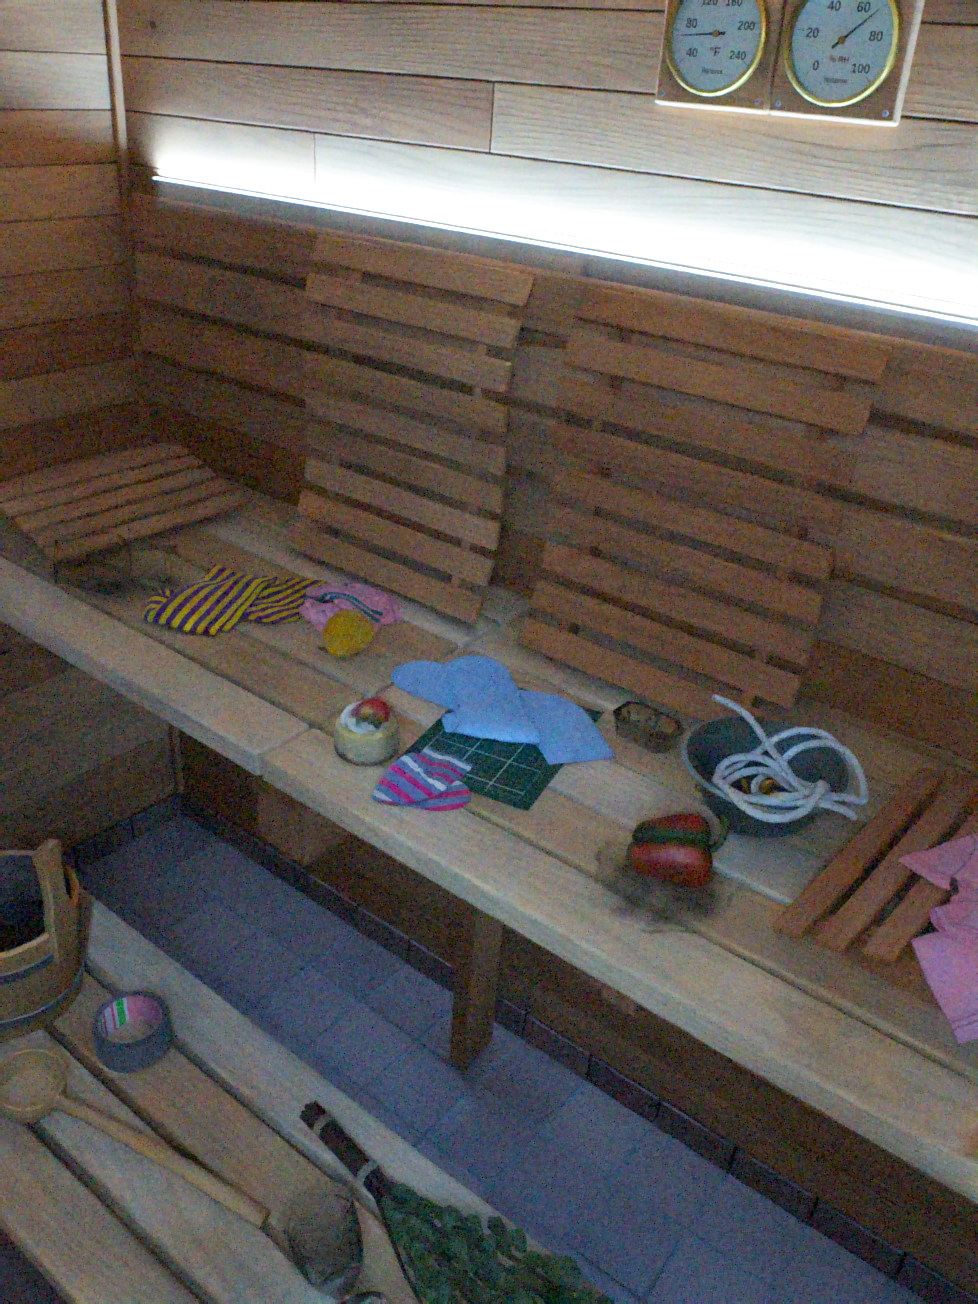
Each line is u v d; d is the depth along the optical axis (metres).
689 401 1.366
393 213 1.605
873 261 1.203
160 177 1.903
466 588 1.613
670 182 1.320
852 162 1.180
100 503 1.781
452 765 1.263
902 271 1.188
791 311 1.282
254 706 1.366
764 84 1.192
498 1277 1.166
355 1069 2.025
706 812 1.228
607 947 1.029
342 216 1.670
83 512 1.752
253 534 1.845
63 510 1.740
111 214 1.970
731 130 1.251
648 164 1.329
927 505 1.223
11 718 2.175
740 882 1.137
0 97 1.738
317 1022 2.118
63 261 1.926
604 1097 2.003
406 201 1.582
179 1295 1.167
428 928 2.188
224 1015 1.516
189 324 1.933
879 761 1.342
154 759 2.531
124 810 2.511
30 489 1.759
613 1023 1.934
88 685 2.302
